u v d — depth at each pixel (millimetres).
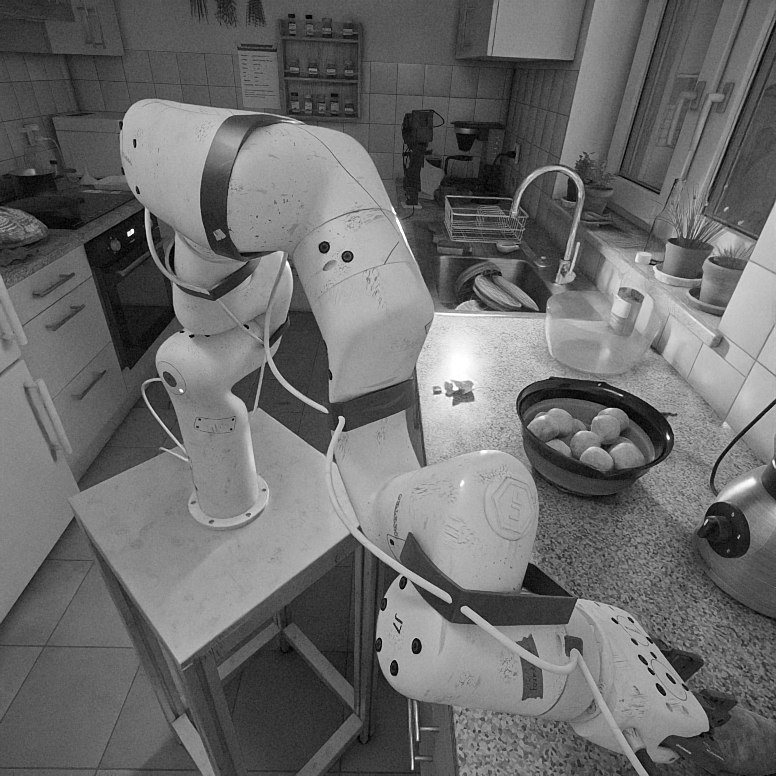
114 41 2516
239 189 291
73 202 2049
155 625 622
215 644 624
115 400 2165
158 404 2479
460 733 506
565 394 902
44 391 1532
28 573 1570
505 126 2833
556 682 297
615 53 1755
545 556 695
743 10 1225
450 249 1803
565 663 301
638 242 1542
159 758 1233
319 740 1280
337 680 1274
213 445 678
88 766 1213
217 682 658
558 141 1977
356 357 335
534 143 2285
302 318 3374
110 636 1485
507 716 521
